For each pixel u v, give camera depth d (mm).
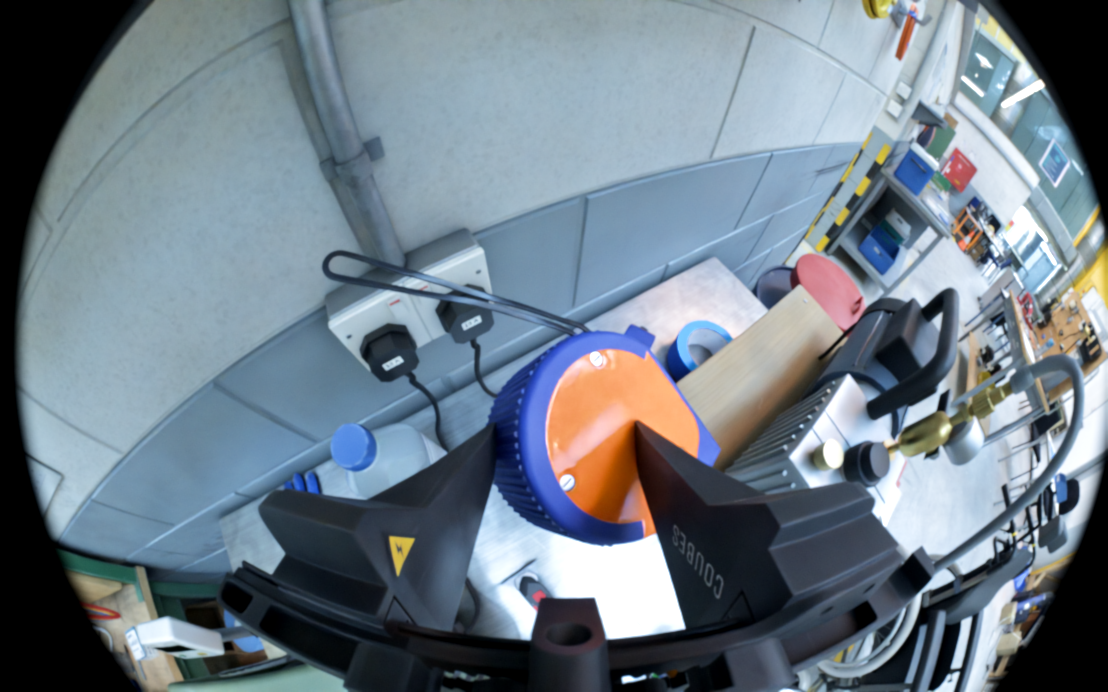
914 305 244
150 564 218
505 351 519
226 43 59
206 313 165
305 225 189
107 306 77
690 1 187
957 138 2992
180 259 123
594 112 260
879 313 318
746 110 356
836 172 826
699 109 317
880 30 275
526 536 400
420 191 233
